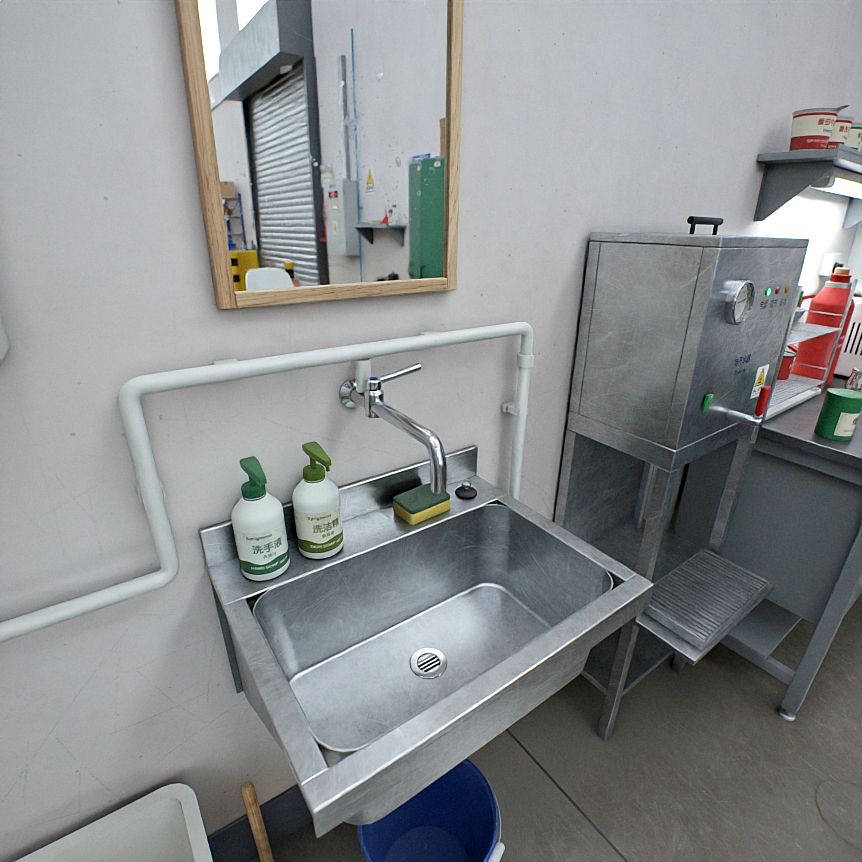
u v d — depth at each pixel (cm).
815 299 154.0
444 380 93.3
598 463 131.8
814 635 126.5
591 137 94.7
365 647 84.3
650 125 103.4
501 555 97.0
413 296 83.1
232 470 74.5
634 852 107.2
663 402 96.8
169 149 56.6
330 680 78.0
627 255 96.1
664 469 100.1
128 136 53.9
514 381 104.7
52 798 74.1
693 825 112.2
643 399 100.4
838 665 154.5
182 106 55.9
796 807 114.9
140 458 61.3
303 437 79.8
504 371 102.0
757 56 118.3
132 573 70.5
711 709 141.0
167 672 79.1
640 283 95.2
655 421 99.2
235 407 71.6
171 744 84.1
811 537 126.4
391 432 90.0
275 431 76.6
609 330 103.5
